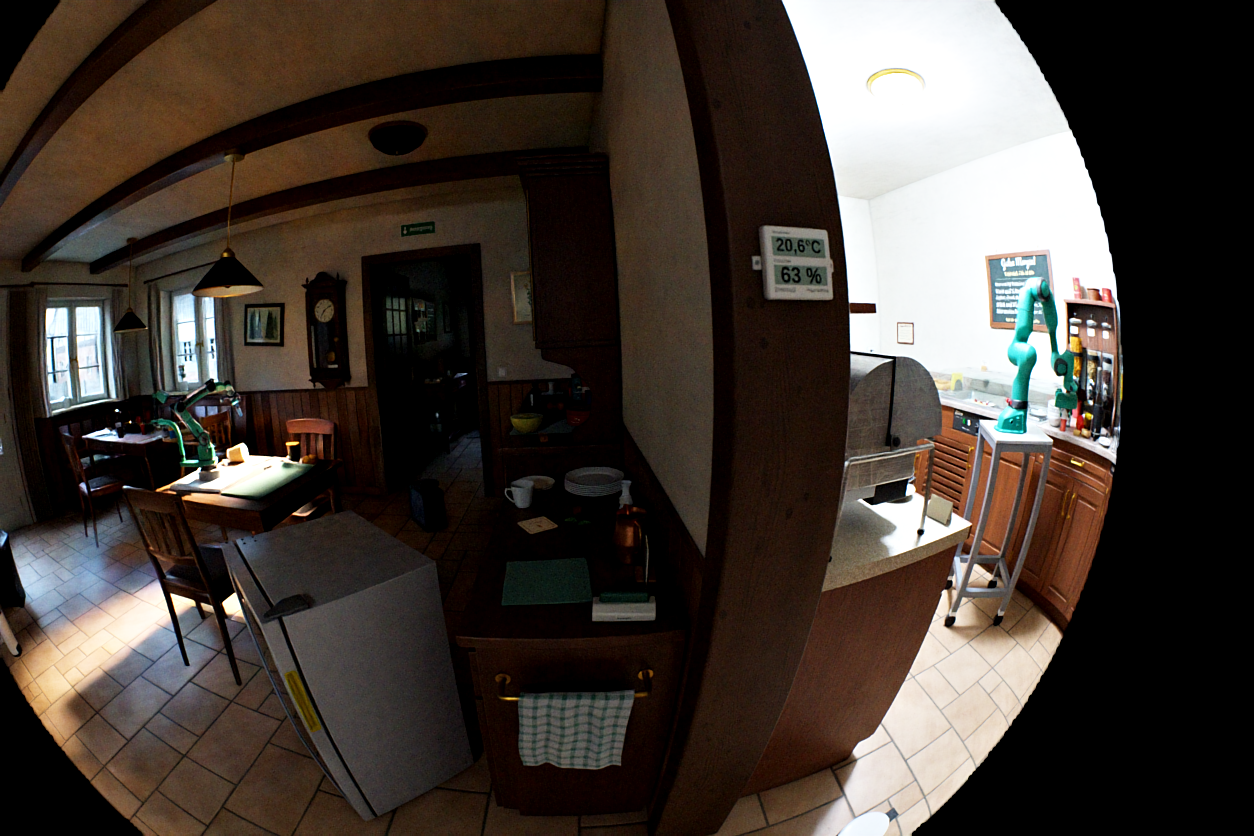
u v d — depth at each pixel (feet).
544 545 3.803
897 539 2.378
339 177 9.274
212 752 2.876
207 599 4.427
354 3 3.561
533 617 2.726
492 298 11.931
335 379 11.920
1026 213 4.056
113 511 9.376
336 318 11.791
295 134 5.923
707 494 2.351
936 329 8.280
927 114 4.637
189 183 7.382
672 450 3.231
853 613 2.331
